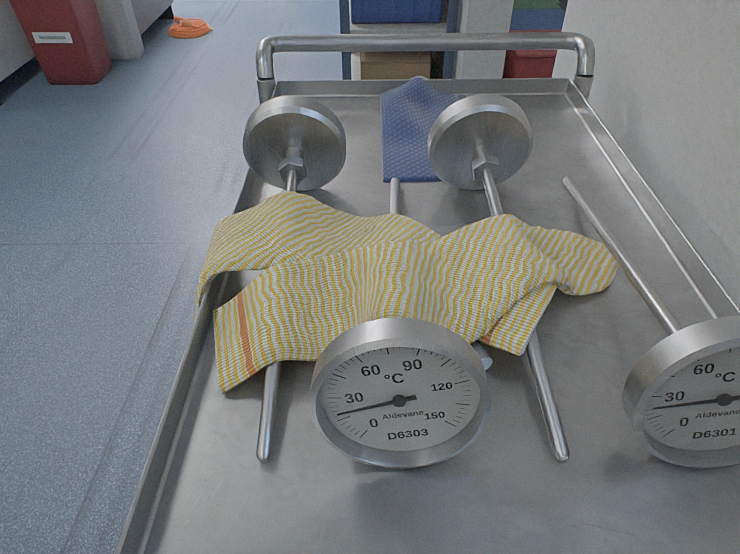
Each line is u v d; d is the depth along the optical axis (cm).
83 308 161.9
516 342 36.9
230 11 393.7
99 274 173.6
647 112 64.2
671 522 30.2
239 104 271.8
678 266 46.7
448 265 41.3
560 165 59.9
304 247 42.9
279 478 32.2
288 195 46.4
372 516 30.5
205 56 323.8
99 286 169.2
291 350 36.7
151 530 30.0
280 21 375.3
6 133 248.5
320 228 45.8
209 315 41.7
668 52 59.7
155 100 275.9
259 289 40.0
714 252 51.8
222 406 36.1
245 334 38.1
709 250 52.6
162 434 32.4
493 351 39.6
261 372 38.3
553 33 72.8
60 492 118.6
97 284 169.9
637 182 54.4
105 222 195.3
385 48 73.3
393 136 64.6
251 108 268.2
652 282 45.2
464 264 41.2
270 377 35.8
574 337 40.6
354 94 74.4
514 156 52.7
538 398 36.4
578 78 71.4
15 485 120.0
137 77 299.2
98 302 163.8
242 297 40.9
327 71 304.8
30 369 144.5
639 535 29.7
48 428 130.8
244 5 405.3
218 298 43.9
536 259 40.5
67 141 242.5
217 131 249.4
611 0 73.8
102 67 296.6
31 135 247.0
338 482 32.0
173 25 358.2
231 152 234.2
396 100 69.5
